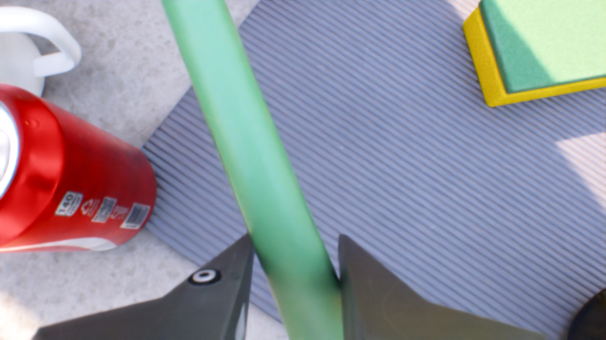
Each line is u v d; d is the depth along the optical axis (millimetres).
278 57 276
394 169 267
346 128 270
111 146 198
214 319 86
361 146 268
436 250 259
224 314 88
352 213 259
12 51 224
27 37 252
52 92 263
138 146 261
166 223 248
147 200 228
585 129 285
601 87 293
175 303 92
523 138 280
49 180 150
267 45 277
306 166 263
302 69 276
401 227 260
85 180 169
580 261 265
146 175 228
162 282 245
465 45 290
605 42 263
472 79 285
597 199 275
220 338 81
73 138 164
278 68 275
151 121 265
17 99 153
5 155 144
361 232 257
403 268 255
